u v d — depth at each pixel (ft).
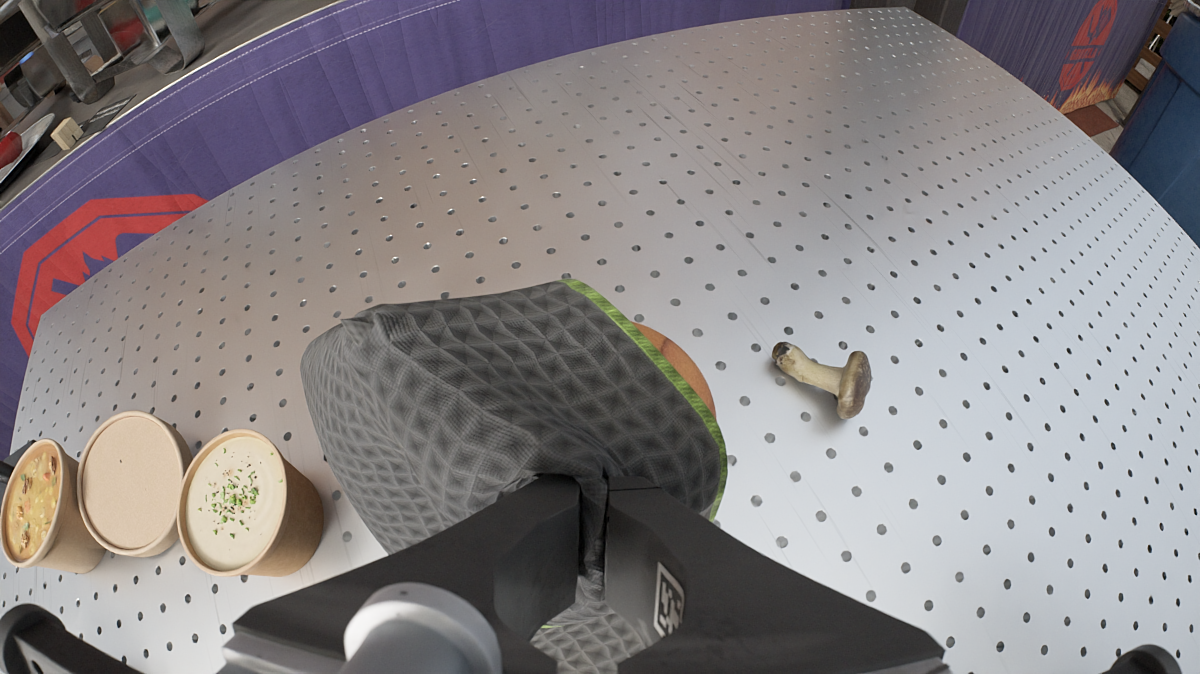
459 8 1.720
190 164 1.594
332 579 0.204
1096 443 0.765
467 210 1.178
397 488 0.536
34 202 1.201
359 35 1.610
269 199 1.284
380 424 0.442
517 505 0.330
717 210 1.140
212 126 1.541
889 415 0.850
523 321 0.459
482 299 0.470
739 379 0.908
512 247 1.103
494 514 0.311
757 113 1.362
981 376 0.877
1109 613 0.574
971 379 0.876
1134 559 0.616
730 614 0.201
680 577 0.252
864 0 2.328
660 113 1.365
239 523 0.644
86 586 0.670
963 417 0.834
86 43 4.177
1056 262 1.039
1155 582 0.577
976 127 1.381
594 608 0.396
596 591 0.383
